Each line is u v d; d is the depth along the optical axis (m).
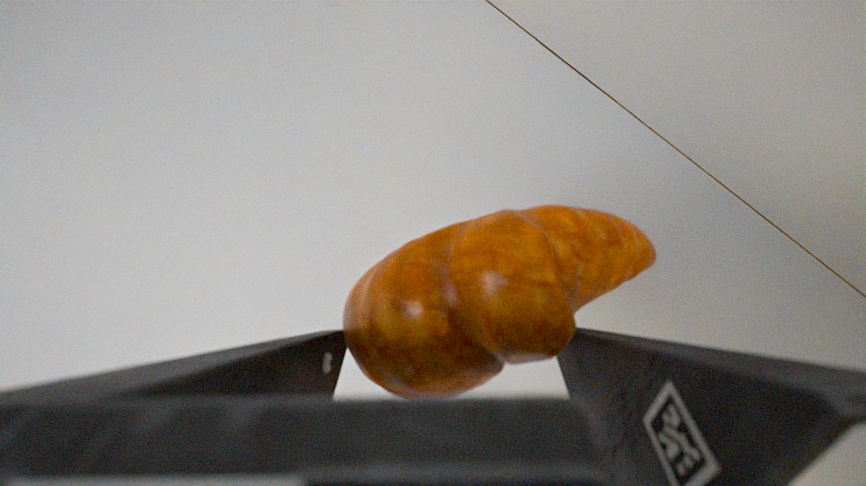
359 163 0.290
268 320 0.274
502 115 0.293
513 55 0.300
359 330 0.111
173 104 0.301
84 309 0.279
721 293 0.270
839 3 0.155
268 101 0.299
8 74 0.308
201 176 0.291
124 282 0.281
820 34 0.167
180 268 0.281
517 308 0.091
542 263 0.093
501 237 0.098
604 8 0.235
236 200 0.288
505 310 0.092
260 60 0.305
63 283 0.282
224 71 0.304
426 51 0.302
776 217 0.269
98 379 0.050
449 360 0.102
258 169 0.291
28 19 0.315
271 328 0.273
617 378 0.084
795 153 0.220
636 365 0.076
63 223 0.289
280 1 0.312
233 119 0.298
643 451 0.073
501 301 0.092
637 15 0.223
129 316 0.277
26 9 0.317
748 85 0.209
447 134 0.292
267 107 0.299
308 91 0.300
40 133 0.300
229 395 0.063
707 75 0.221
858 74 0.169
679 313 0.268
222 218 0.286
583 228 0.103
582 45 0.272
